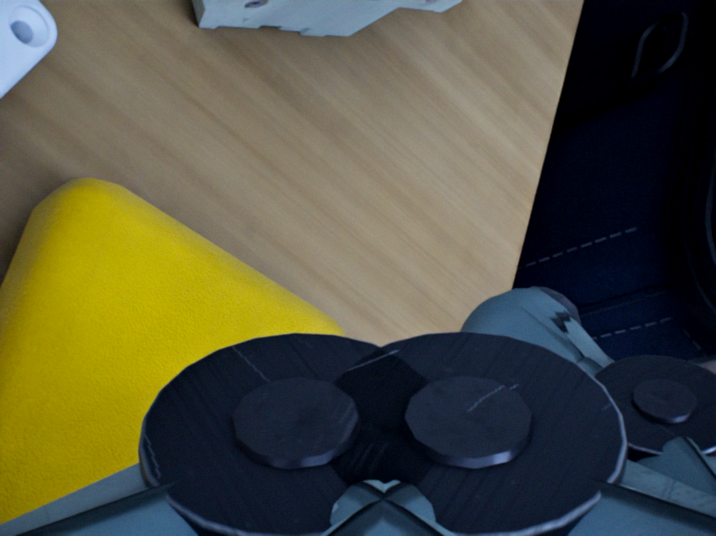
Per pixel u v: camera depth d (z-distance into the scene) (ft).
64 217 0.639
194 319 0.662
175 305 0.656
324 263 0.842
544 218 1.475
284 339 0.247
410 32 0.975
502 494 0.209
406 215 0.913
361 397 0.231
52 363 0.598
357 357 0.241
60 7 0.748
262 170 0.826
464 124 0.991
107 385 0.614
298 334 0.248
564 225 1.439
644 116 1.452
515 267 0.988
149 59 0.785
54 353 0.600
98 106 0.747
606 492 0.209
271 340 0.246
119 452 0.608
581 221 1.420
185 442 0.222
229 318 0.678
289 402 0.228
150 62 0.785
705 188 1.280
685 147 1.343
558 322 0.463
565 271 1.409
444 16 1.012
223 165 0.803
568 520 0.204
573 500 0.207
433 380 0.235
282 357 0.242
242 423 0.223
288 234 0.826
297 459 0.215
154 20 0.797
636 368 0.432
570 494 0.209
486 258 0.963
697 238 1.251
